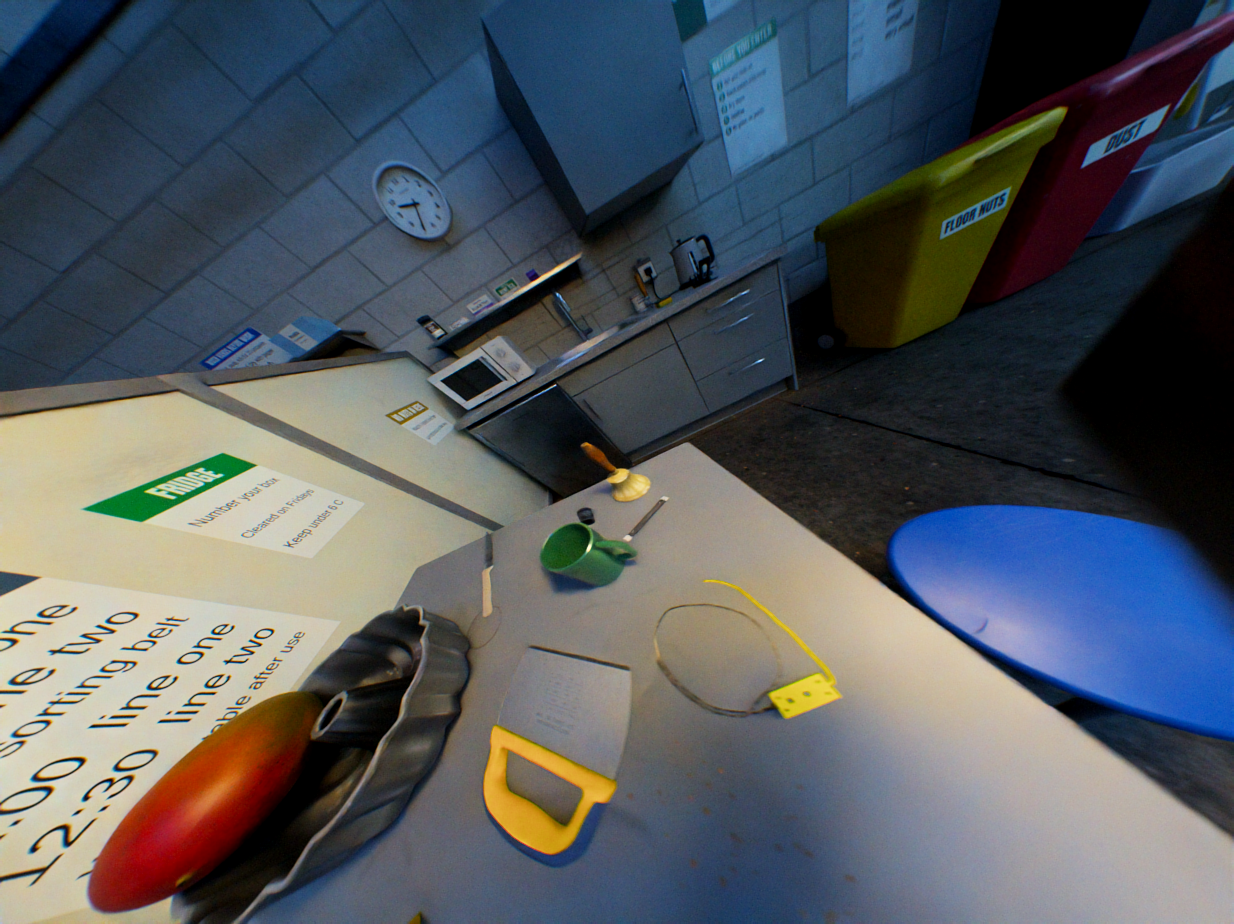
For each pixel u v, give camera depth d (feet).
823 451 3.697
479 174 3.642
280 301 4.093
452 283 4.355
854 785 0.513
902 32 3.542
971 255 3.749
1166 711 0.791
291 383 2.517
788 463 3.810
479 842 0.687
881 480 3.015
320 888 0.761
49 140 2.886
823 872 0.462
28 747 0.852
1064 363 3.123
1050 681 0.919
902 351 4.611
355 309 4.334
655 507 1.343
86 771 0.891
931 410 3.434
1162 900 0.350
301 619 1.526
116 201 3.219
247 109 2.993
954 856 0.426
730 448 4.652
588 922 0.527
